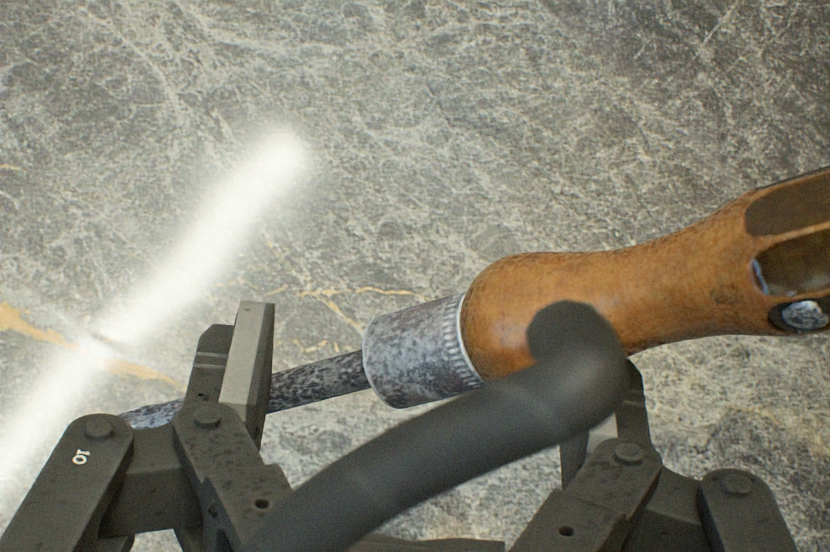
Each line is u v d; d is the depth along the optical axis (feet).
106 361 1.395
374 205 1.456
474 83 1.494
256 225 1.438
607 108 1.505
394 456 0.491
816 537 1.440
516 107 1.494
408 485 0.490
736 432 1.452
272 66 1.473
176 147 1.445
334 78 1.478
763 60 1.536
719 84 1.525
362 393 1.417
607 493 0.955
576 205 1.480
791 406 1.464
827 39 1.549
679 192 1.496
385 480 0.493
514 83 1.499
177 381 1.399
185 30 1.470
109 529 0.994
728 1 1.545
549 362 0.468
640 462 0.978
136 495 0.985
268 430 1.400
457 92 1.490
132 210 1.427
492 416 0.472
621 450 0.980
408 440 0.488
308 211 1.447
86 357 1.394
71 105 1.441
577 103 1.502
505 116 1.491
